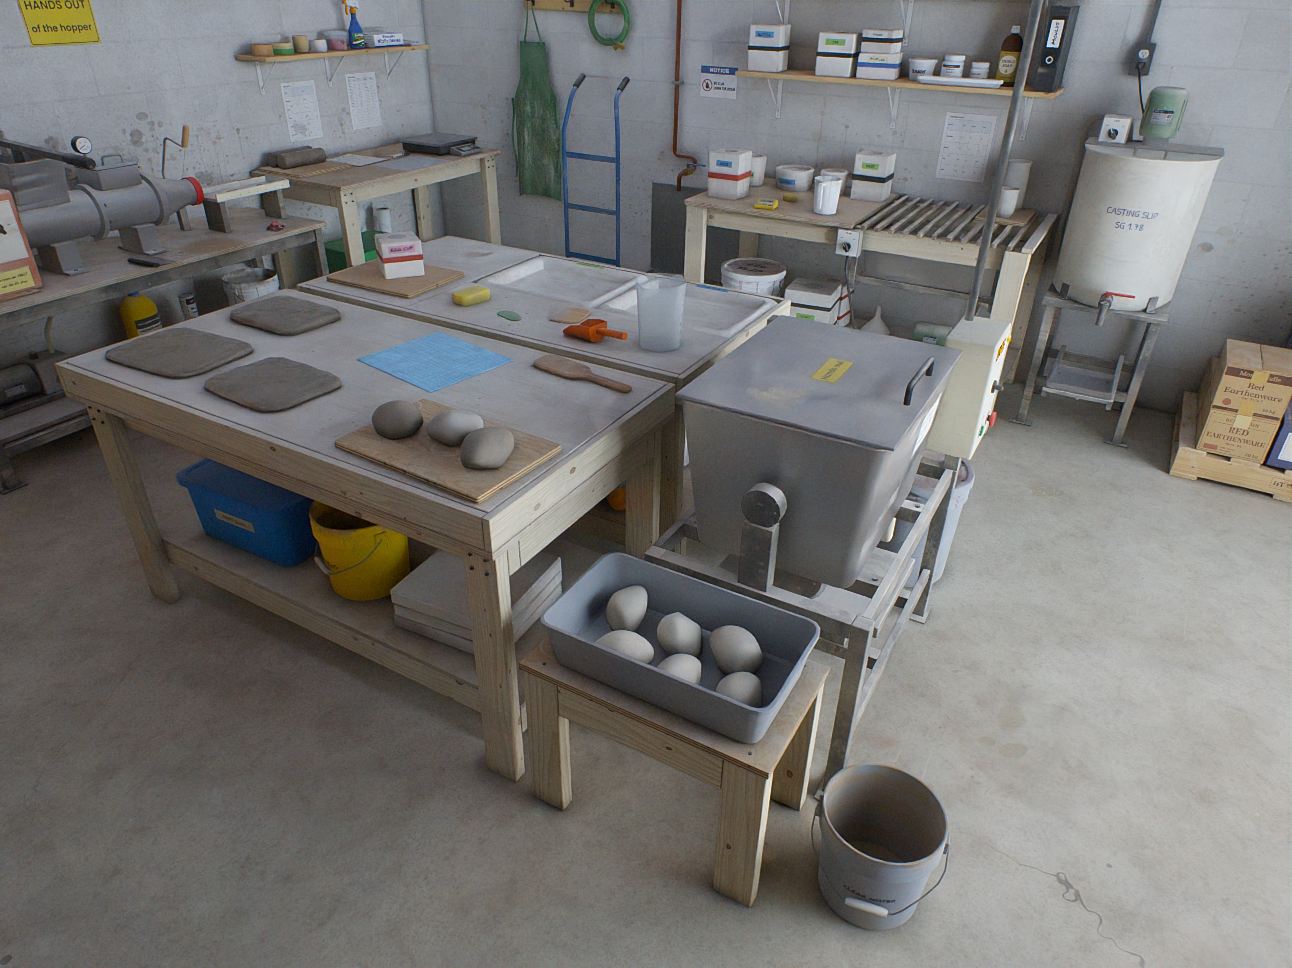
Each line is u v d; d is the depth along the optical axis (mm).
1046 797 2059
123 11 3612
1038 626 2604
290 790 2044
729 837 1732
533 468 1809
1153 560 2910
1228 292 3602
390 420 1848
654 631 1912
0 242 3013
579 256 4897
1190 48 3317
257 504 2334
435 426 1839
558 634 1738
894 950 1730
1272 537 3042
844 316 4254
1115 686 2387
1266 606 2704
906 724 2254
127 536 2943
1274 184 3370
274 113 4338
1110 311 3406
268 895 1812
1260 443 3215
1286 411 3238
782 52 3933
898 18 3770
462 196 5419
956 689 2368
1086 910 1810
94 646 2466
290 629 2542
